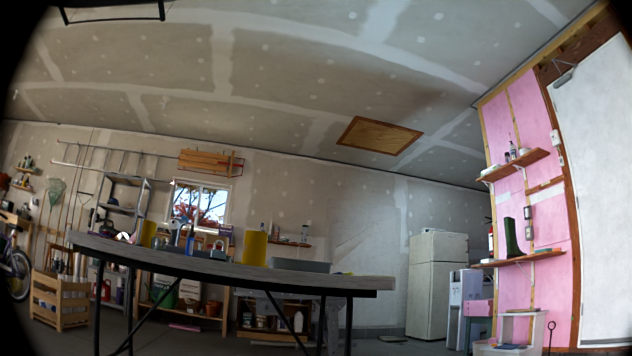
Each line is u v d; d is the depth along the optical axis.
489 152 2.754
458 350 2.858
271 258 1.173
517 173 2.345
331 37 2.340
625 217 1.219
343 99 3.211
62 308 1.451
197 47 2.426
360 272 4.380
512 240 1.996
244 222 4.127
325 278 0.975
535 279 1.947
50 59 2.110
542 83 2.053
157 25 2.080
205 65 2.687
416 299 4.179
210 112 3.541
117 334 1.964
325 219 4.471
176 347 2.173
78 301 1.706
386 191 4.889
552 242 1.855
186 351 2.128
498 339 2.097
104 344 1.561
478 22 1.937
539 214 2.037
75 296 1.705
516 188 2.339
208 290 3.718
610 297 1.212
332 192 4.623
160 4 1.272
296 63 2.686
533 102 2.174
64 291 1.517
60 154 3.456
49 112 3.191
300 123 3.747
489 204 5.493
